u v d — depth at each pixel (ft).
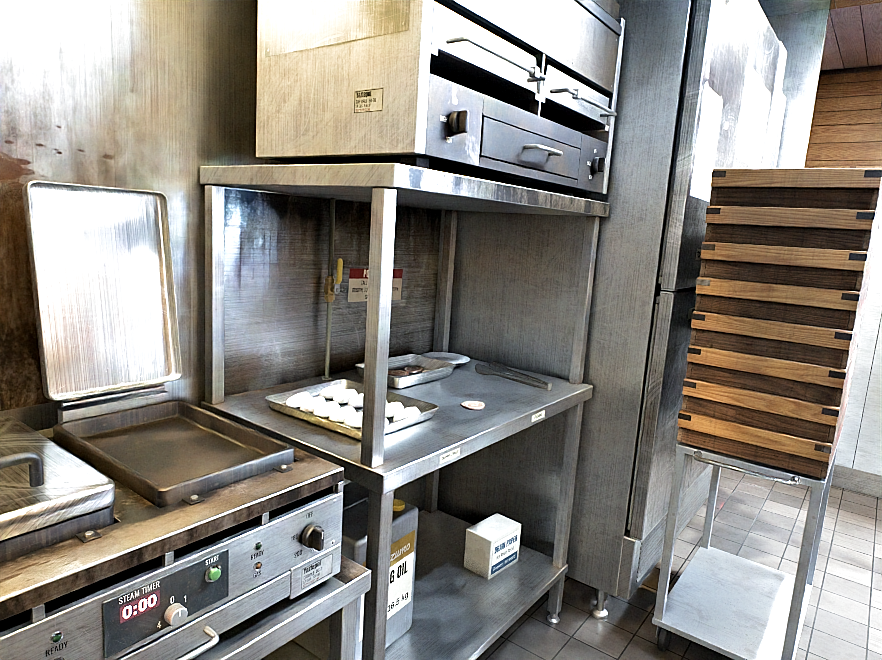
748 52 6.385
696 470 7.516
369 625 3.831
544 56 4.427
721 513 9.242
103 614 2.338
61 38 3.595
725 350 5.255
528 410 5.013
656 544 6.681
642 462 5.883
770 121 7.920
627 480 5.984
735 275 5.167
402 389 5.407
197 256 4.511
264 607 3.004
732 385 5.268
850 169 4.558
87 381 3.666
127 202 3.843
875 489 10.258
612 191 5.794
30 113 3.528
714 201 5.211
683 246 5.545
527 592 5.783
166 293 4.053
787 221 4.840
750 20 6.246
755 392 5.107
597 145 5.386
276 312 5.143
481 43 3.556
